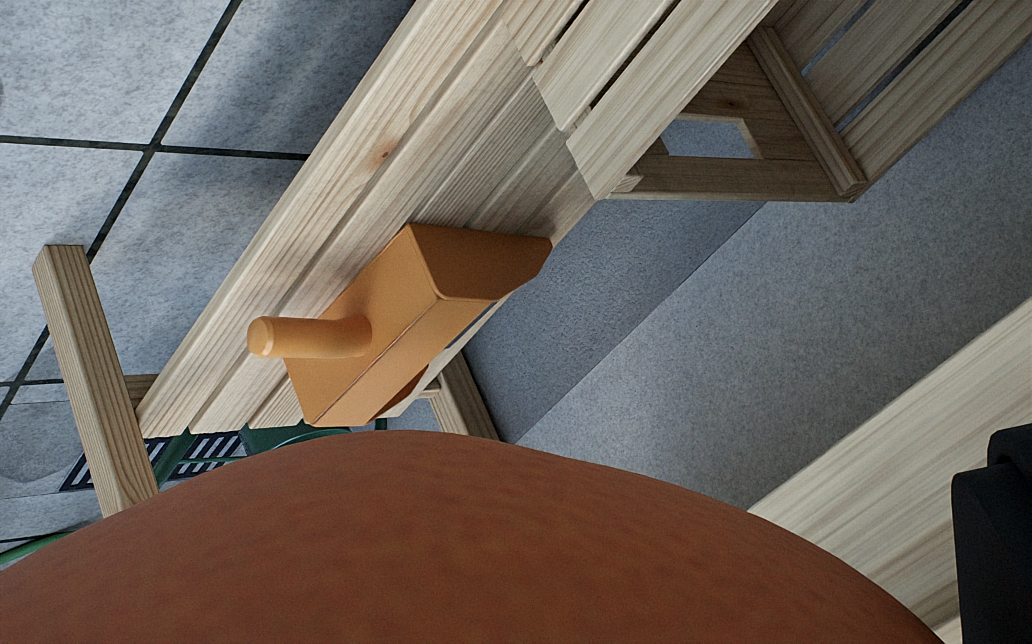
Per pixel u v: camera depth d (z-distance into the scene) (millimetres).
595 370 1587
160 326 1734
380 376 1366
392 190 1252
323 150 1169
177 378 1390
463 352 1765
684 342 1484
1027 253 1187
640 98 969
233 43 1345
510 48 1141
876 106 1166
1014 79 1193
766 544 50
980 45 1089
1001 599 55
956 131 1235
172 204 1528
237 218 1600
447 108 1178
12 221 1443
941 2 1115
